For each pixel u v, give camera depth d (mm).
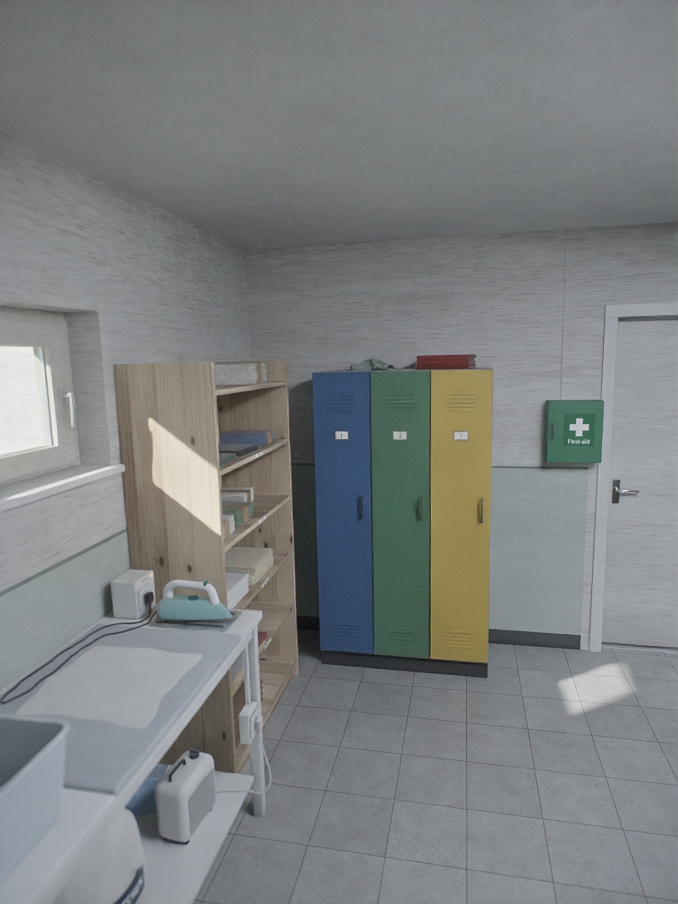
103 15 1211
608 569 3752
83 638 2110
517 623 3818
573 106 1711
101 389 2327
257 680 2352
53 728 1301
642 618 3758
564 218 3121
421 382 3218
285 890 2103
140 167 2154
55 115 1689
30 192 1914
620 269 3365
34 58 1374
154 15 1216
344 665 3630
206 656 1960
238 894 2091
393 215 2968
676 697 3220
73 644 2066
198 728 2561
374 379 3268
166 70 1445
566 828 2348
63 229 2072
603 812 2426
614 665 3564
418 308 3627
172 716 1632
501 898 2052
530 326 3512
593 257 3383
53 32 1269
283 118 1748
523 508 3692
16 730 1319
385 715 3119
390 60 1422
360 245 3637
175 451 2371
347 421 3338
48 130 1796
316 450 3403
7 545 1834
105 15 1212
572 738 2897
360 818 2424
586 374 3492
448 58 1419
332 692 3346
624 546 3709
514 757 2770
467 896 2063
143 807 2251
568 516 3644
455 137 1931
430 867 2183
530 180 2427
